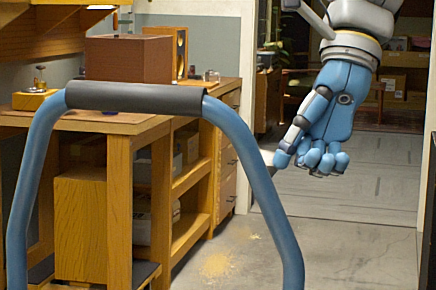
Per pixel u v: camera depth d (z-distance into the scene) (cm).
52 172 345.7
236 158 455.0
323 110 77.9
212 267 375.5
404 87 975.9
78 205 304.7
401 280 365.6
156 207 336.5
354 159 650.4
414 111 958.5
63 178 304.3
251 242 416.9
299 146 78.6
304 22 1028.7
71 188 304.0
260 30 954.7
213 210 418.8
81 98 79.1
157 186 334.6
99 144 353.3
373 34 78.3
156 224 337.9
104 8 379.0
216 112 76.6
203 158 406.7
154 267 329.3
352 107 78.9
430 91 431.1
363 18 77.4
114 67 321.9
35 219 357.1
